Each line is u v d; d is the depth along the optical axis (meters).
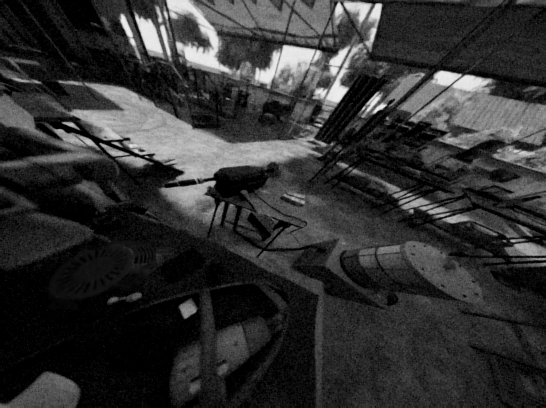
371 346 0.902
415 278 0.498
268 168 0.793
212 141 2.839
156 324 0.265
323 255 0.913
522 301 1.438
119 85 4.734
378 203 2.358
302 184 2.297
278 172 0.735
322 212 1.849
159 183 1.611
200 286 0.330
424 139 3.942
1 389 0.193
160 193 1.500
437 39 2.606
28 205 0.163
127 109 3.185
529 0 1.275
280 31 4.135
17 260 0.154
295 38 4.144
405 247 0.561
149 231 0.403
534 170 3.486
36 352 0.206
